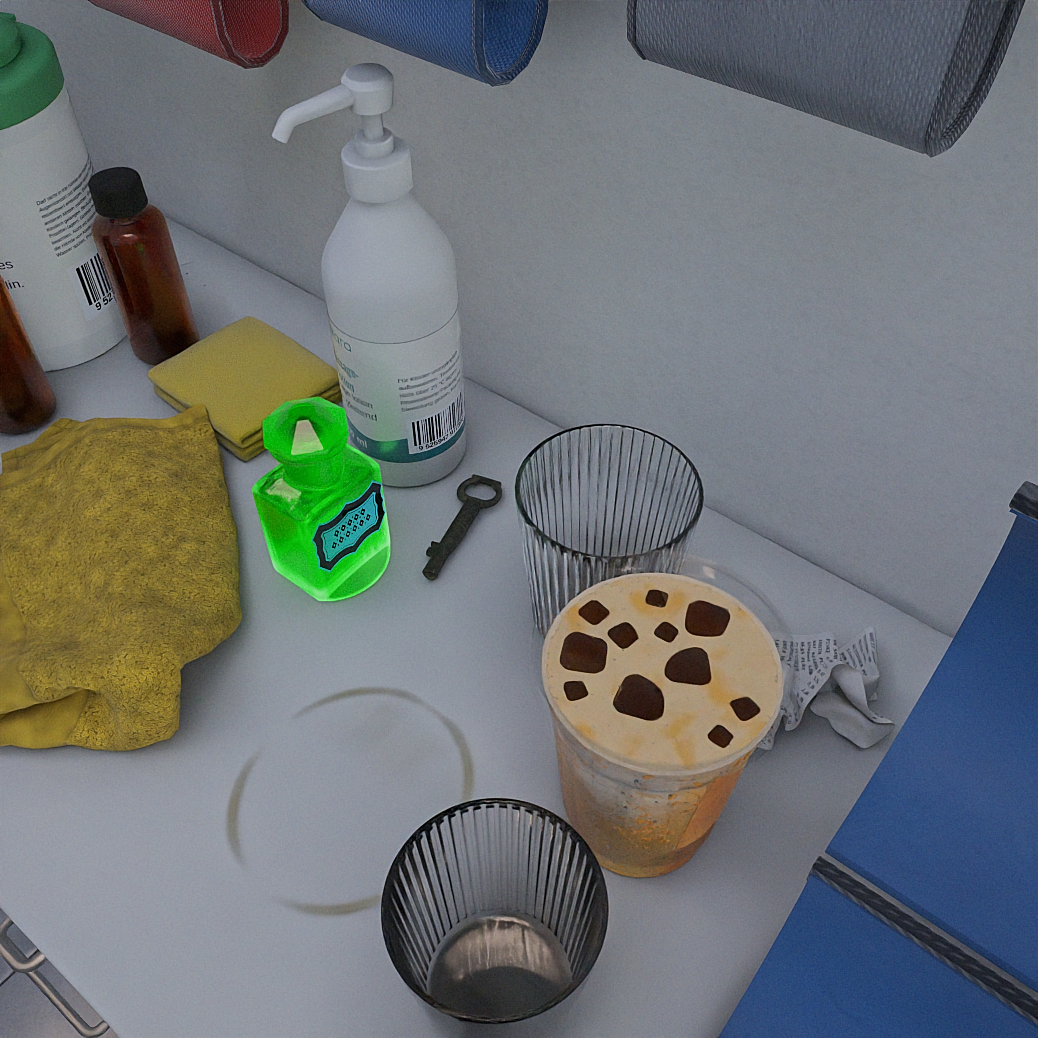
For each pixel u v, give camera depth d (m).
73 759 0.507
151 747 0.511
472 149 0.573
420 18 0.419
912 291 0.453
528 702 0.527
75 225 0.649
